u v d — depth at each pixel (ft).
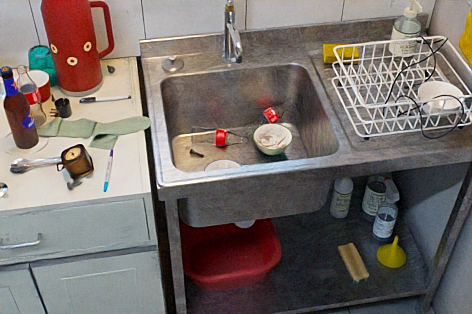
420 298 6.972
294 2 5.949
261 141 6.149
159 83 5.726
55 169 4.897
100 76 5.598
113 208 4.785
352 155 5.046
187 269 6.380
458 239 6.366
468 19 5.233
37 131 5.223
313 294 6.674
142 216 4.909
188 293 6.670
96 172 4.877
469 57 5.278
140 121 5.313
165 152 5.053
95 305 5.525
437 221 6.798
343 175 5.059
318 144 5.739
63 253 5.045
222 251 7.066
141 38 5.916
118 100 5.535
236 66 5.931
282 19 6.057
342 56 5.572
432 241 6.985
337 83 5.784
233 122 6.325
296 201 5.407
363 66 5.421
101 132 5.113
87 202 4.687
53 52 5.286
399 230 7.330
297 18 6.081
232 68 5.907
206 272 6.854
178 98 6.007
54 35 5.124
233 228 7.188
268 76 6.032
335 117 5.393
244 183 4.908
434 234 6.912
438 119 5.145
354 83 5.628
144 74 5.817
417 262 6.994
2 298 5.212
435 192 6.761
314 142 5.857
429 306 7.204
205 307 6.546
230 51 5.890
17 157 4.992
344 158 5.020
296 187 5.263
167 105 5.969
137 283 5.400
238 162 6.020
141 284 5.433
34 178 4.823
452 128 5.097
